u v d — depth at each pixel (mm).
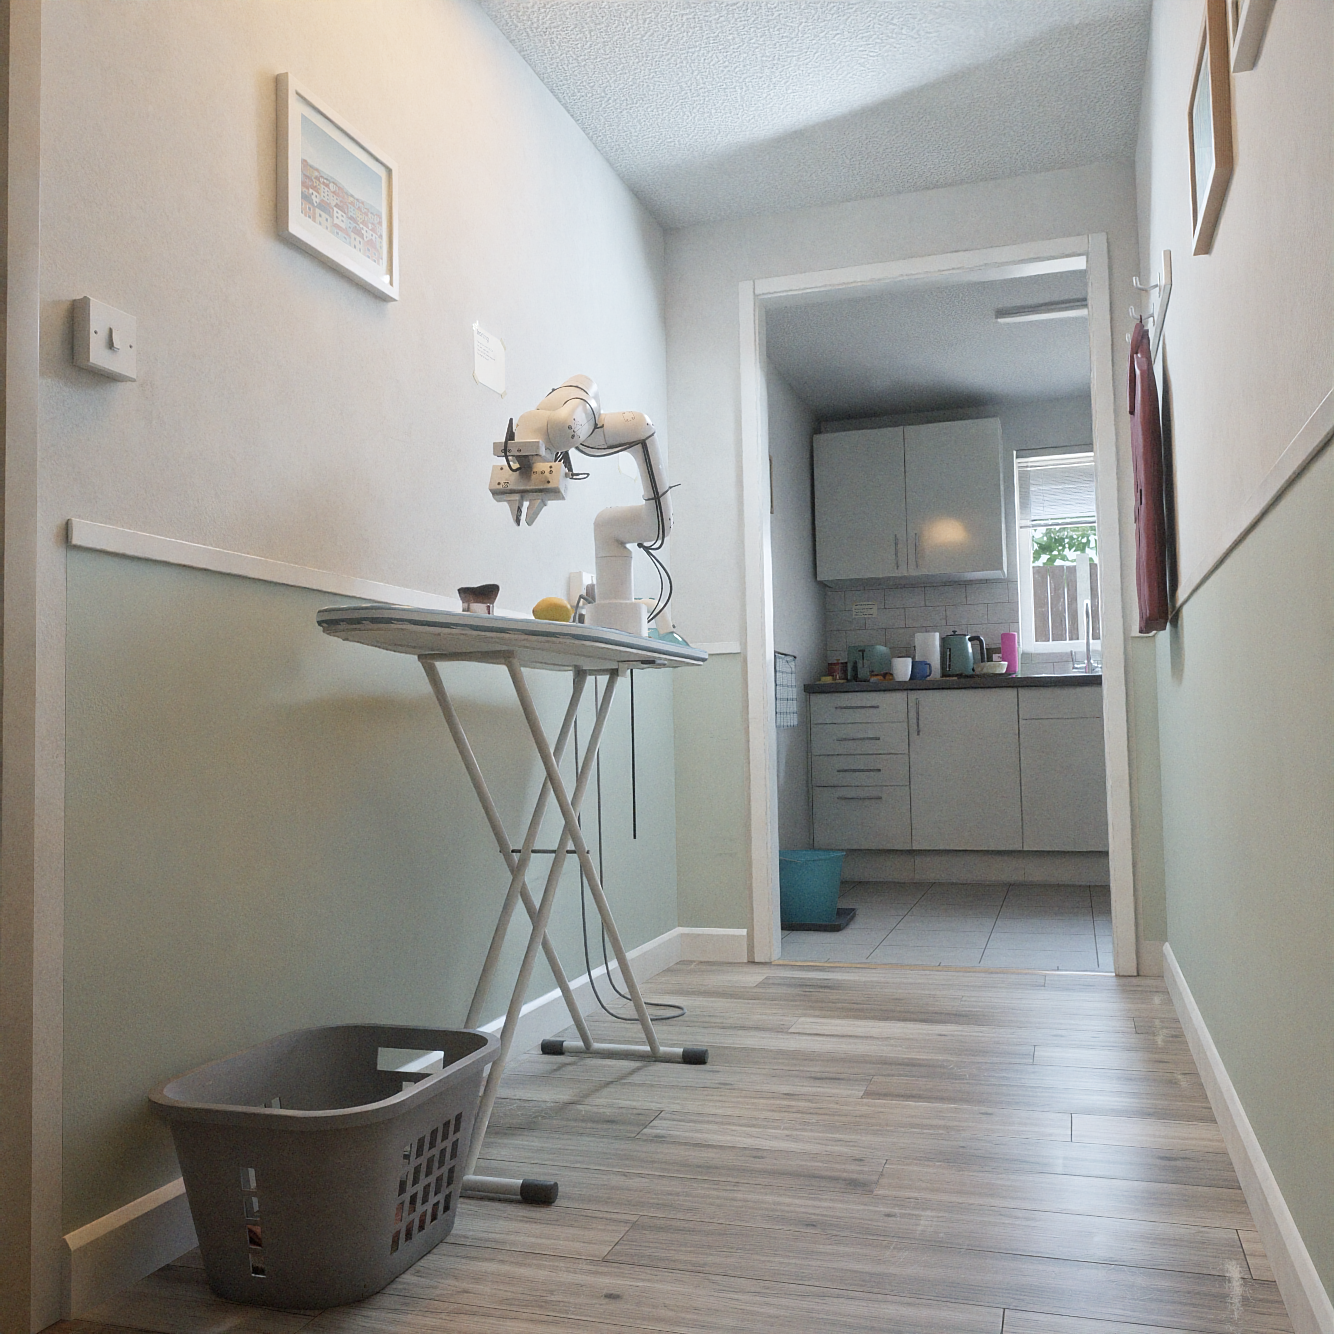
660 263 3899
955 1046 2685
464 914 2497
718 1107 2278
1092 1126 2126
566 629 1991
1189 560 2403
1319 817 1218
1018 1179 1883
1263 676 1537
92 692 1569
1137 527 2833
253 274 1916
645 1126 2176
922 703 5613
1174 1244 1635
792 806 5436
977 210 3640
